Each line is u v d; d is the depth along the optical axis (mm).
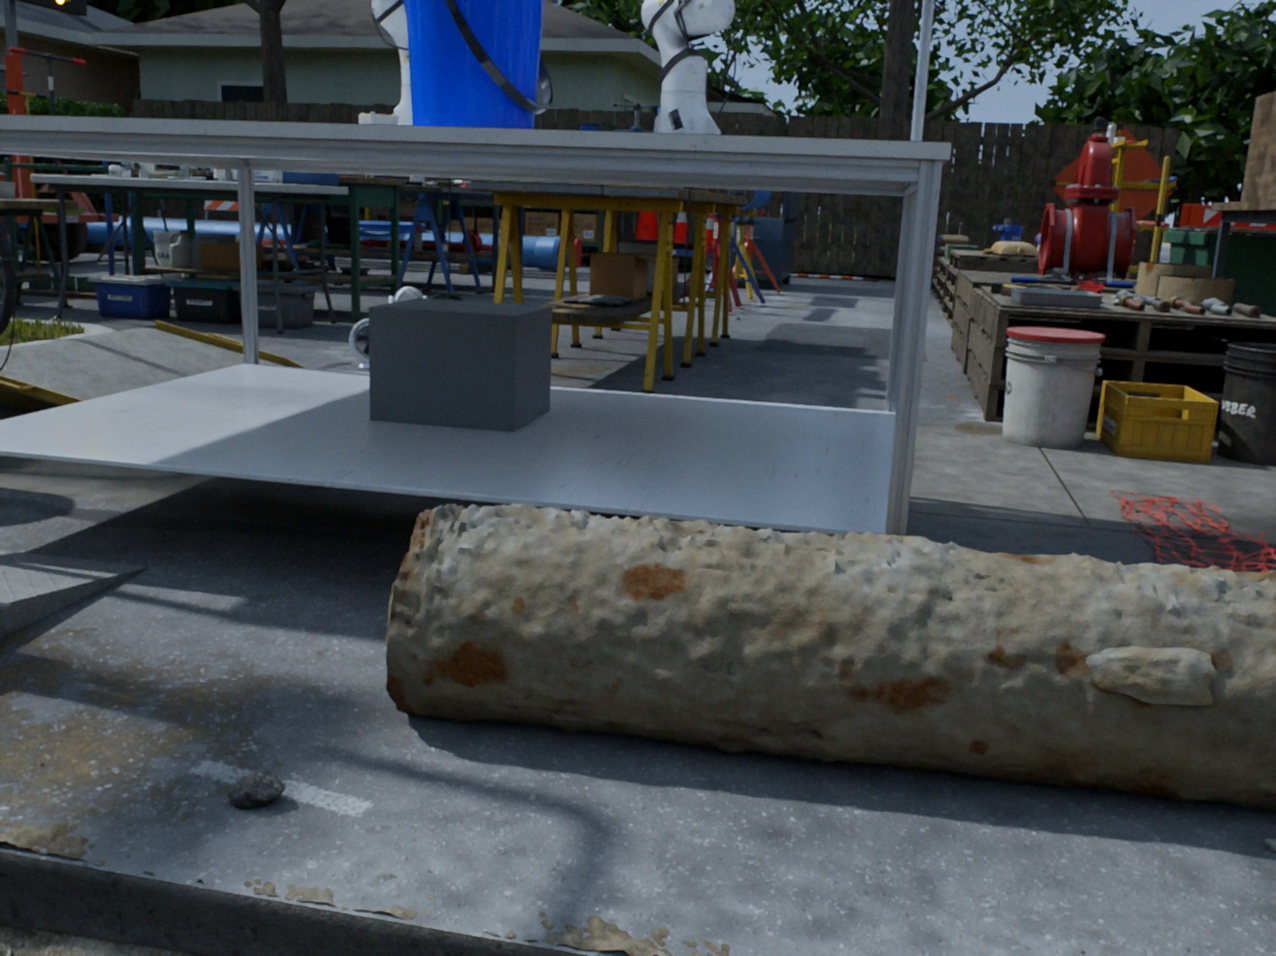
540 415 2744
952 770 1531
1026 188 12787
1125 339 4302
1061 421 3796
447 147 1845
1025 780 1508
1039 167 12712
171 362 4260
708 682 1480
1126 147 8427
